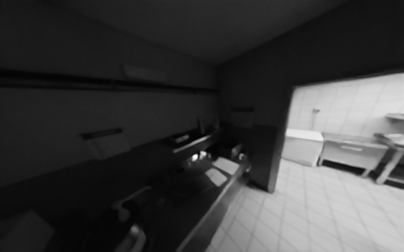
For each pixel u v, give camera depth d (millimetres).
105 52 597
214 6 527
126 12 520
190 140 978
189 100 1122
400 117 1207
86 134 590
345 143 1438
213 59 1144
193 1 493
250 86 1111
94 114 604
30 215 449
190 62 1052
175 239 515
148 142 864
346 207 1090
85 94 567
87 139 596
